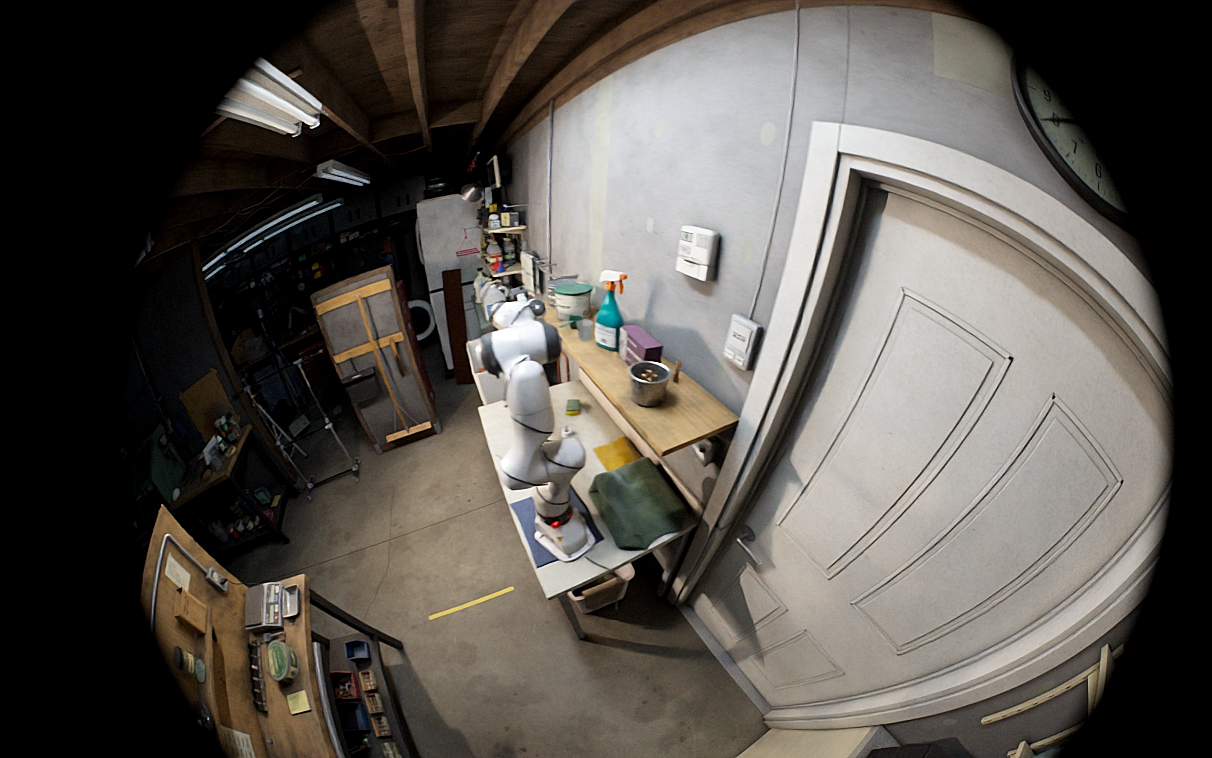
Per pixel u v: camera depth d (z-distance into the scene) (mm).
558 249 1557
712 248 666
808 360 641
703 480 1055
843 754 487
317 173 719
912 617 505
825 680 814
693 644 1499
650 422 771
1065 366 165
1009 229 165
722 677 1345
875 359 510
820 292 507
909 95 168
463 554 1769
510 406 703
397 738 637
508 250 2251
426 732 858
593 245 1203
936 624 439
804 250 484
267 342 1860
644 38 464
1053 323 169
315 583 1264
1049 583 184
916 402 454
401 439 2382
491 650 1341
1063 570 158
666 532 1085
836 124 300
